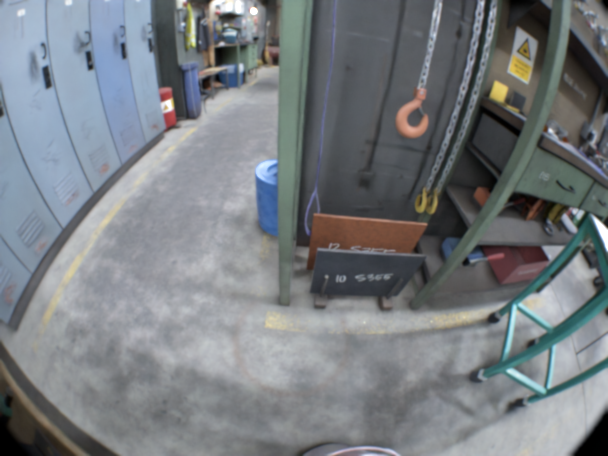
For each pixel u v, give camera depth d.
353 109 0.693
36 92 0.555
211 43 2.960
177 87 2.348
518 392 0.484
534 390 0.356
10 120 0.428
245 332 0.812
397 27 0.494
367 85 0.634
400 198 0.916
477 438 0.393
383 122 0.710
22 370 0.315
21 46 0.305
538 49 0.367
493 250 0.888
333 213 1.000
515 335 0.719
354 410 0.590
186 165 1.719
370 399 0.619
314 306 0.902
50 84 0.638
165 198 1.395
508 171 0.431
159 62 2.106
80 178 1.081
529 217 0.656
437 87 0.597
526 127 0.350
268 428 0.534
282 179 0.495
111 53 1.055
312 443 0.496
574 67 0.321
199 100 2.503
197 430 0.487
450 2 0.395
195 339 0.760
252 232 1.223
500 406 0.469
